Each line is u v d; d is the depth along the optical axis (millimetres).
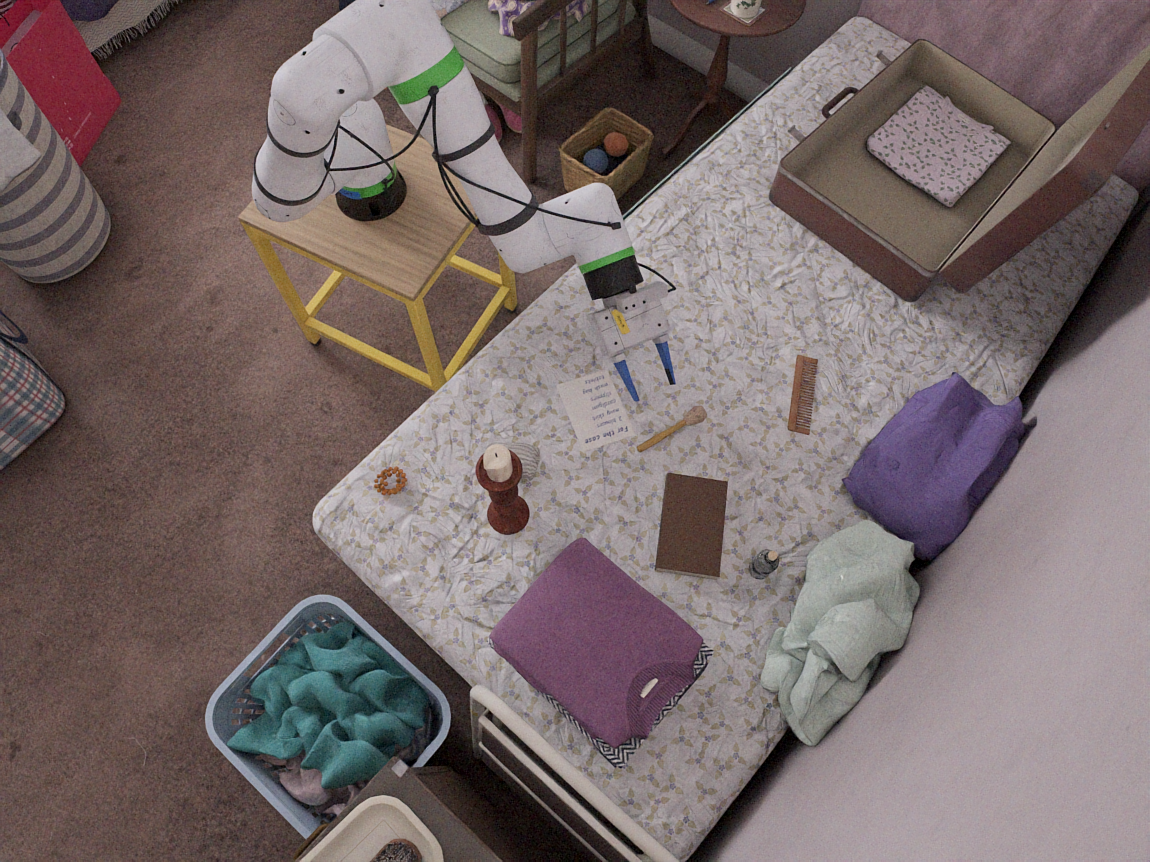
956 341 1562
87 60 2311
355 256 1597
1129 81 1474
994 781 600
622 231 1339
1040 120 1692
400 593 1330
